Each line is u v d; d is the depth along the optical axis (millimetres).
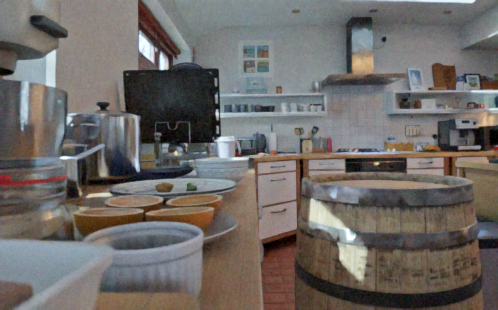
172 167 1455
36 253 182
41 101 386
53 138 412
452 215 1048
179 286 242
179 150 1807
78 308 145
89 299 155
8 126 353
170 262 237
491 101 4105
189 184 767
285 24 4089
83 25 1346
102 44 1527
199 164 925
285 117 4122
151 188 813
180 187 836
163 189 732
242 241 417
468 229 1077
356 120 4112
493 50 4111
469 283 1054
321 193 1181
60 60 1179
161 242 309
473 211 1133
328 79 3723
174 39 3365
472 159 3484
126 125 1077
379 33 4115
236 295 268
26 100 368
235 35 4120
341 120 4113
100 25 1505
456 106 4107
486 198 1762
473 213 1130
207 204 436
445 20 3945
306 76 4119
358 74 3668
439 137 4044
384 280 1027
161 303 189
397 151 3981
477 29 3769
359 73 3868
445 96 4107
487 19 3593
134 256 226
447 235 1031
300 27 4117
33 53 430
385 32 4114
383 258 1034
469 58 4113
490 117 4115
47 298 116
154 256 230
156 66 3186
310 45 4118
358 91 4111
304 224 1261
